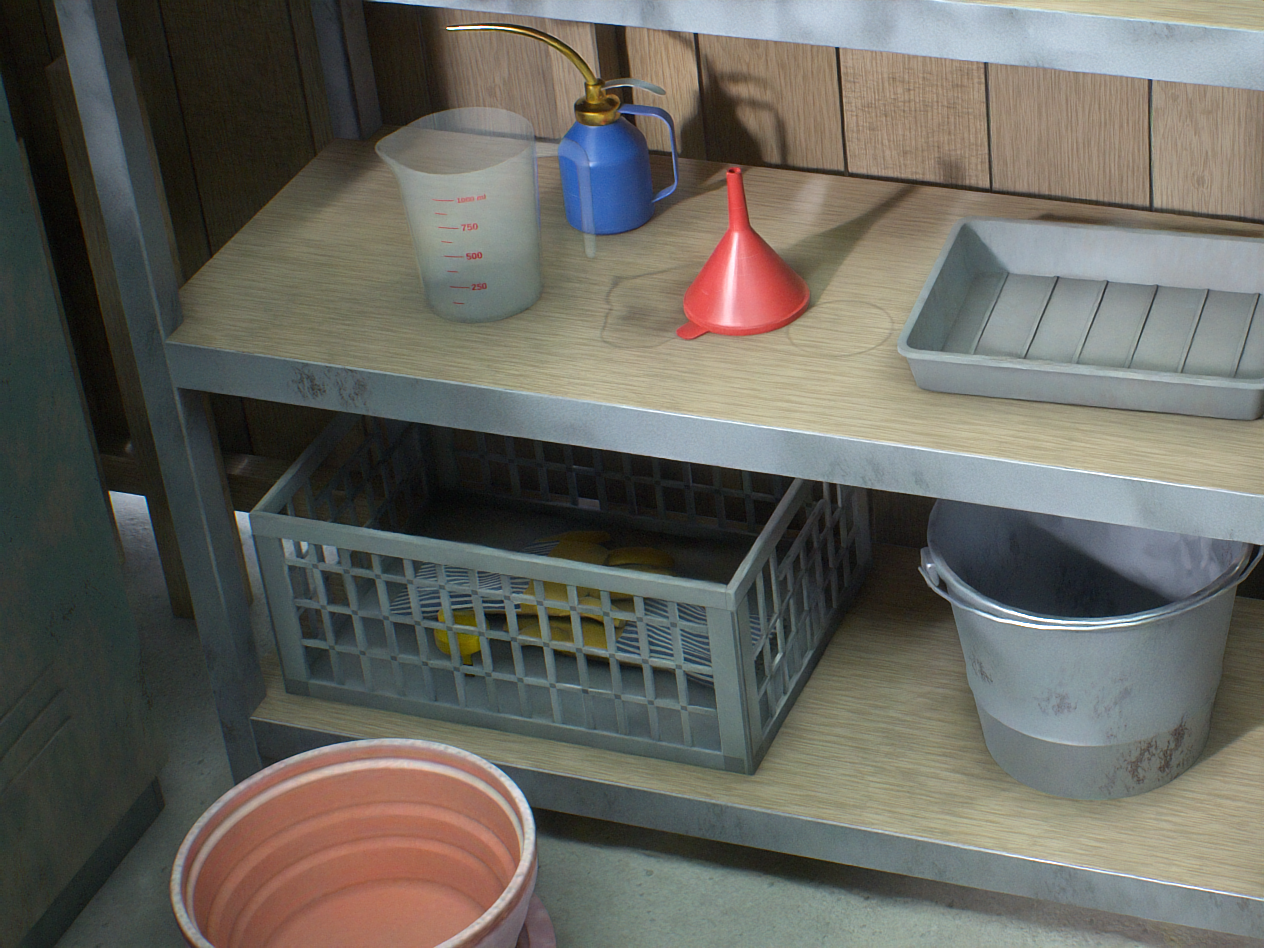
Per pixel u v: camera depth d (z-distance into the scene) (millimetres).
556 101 2685
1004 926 2554
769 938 2552
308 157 2864
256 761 2680
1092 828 2484
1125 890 2443
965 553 2560
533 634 2693
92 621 2533
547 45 2711
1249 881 2422
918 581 2789
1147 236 2434
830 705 2636
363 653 2622
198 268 2984
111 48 2304
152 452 2860
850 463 2287
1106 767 2487
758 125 2690
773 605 2755
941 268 2400
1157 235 2432
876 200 2590
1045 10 2025
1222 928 2434
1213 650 2471
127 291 2417
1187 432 2263
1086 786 2504
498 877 2494
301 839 2518
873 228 2549
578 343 2407
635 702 2641
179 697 2866
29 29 2883
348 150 2709
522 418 2363
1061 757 2485
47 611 2464
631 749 2584
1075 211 2560
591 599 2695
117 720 2591
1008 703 2474
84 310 3063
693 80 2684
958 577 2422
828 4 2073
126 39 2854
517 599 2529
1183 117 2554
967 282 2455
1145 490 2217
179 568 2936
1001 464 2244
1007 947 2532
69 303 3053
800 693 2652
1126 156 2592
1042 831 2484
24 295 2375
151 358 2449
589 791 2570
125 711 2602
